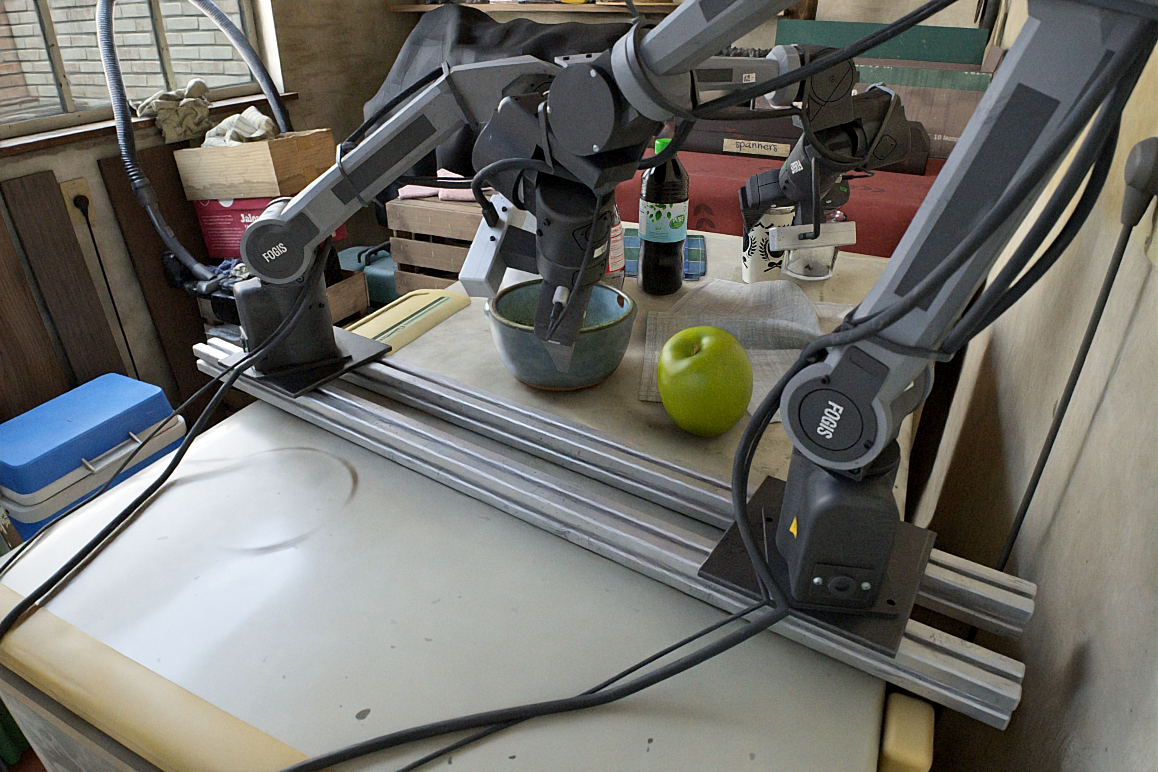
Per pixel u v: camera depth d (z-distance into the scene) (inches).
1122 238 18.41
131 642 17.81
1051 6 10.64
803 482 17.09
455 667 17.34
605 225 20.00
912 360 14.09
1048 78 11.11
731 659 17.59
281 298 26.77
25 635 17.84
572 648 17.89
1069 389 20.63
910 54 70.09
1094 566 17.90
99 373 77.69
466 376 30.57
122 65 152.74
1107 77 9.91
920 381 16.31
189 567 20.28
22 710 20.19
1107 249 22.59
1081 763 15.60
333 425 26.26
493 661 17.51
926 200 13.32
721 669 17.32
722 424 25.37
